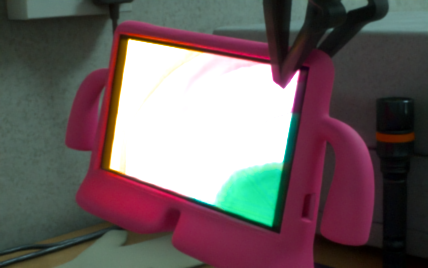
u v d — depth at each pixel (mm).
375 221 776
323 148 504
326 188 812
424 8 1476
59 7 839
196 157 566
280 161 515
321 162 504
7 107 850
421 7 1467
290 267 501
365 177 474
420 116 719
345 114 780
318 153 501
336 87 782
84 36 915
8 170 859
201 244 539
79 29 909
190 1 1033
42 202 896
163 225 578
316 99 496
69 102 910
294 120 508
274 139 519
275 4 476
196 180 566
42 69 878
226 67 548
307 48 479
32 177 883
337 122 491
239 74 540
